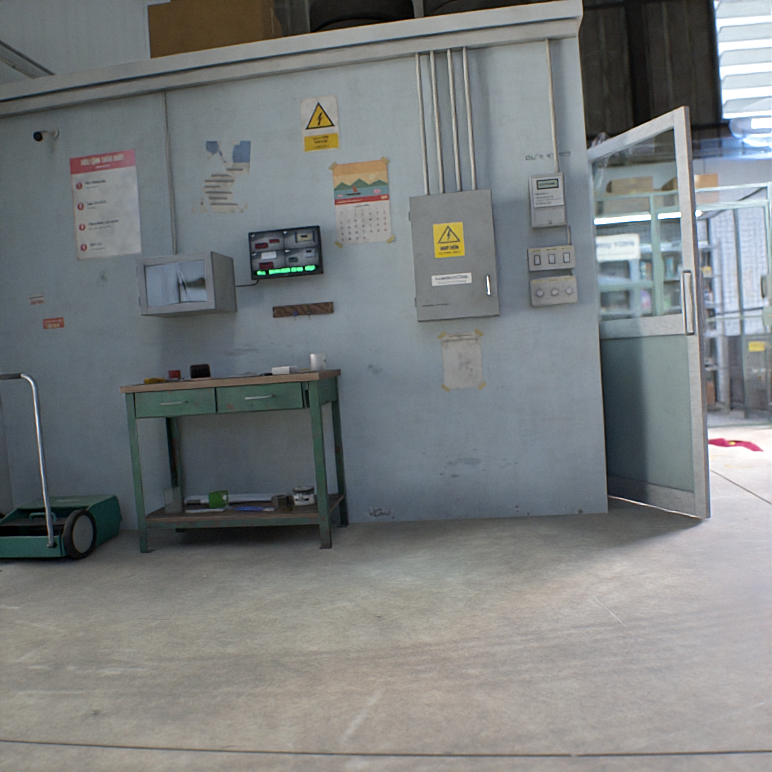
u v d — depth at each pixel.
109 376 3.968
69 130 3.912
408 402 3.731
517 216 3.591
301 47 3.664
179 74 3.738
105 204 3.905
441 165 3.584
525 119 3.554
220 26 3.936
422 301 3.522
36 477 4.076
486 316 3.537
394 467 3.764
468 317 3.511
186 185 3.832
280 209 3.765
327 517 3.324
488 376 3.663
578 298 3.573
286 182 3.751
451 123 3.608
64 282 3.973
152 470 3.965
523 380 3.638
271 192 3.767
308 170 3.730
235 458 3.889
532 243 3.589
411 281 3.689
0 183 3.994
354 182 3.697
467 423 3.694
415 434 3.737
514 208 3.590
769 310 6.005
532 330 3.616
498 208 3.602
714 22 7.639
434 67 3.558
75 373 3.997
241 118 3.765
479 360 3.662
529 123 3.552
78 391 4.001
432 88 3.611
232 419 3.877
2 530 3.522
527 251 3.581
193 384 3.359
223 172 3.797
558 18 3.475
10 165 3.978
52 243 3.969
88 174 3.909
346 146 3.693
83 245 3.939
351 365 3.763
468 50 3.572
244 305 3.827
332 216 3.727
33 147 3.951
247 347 3.839
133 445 3.444
